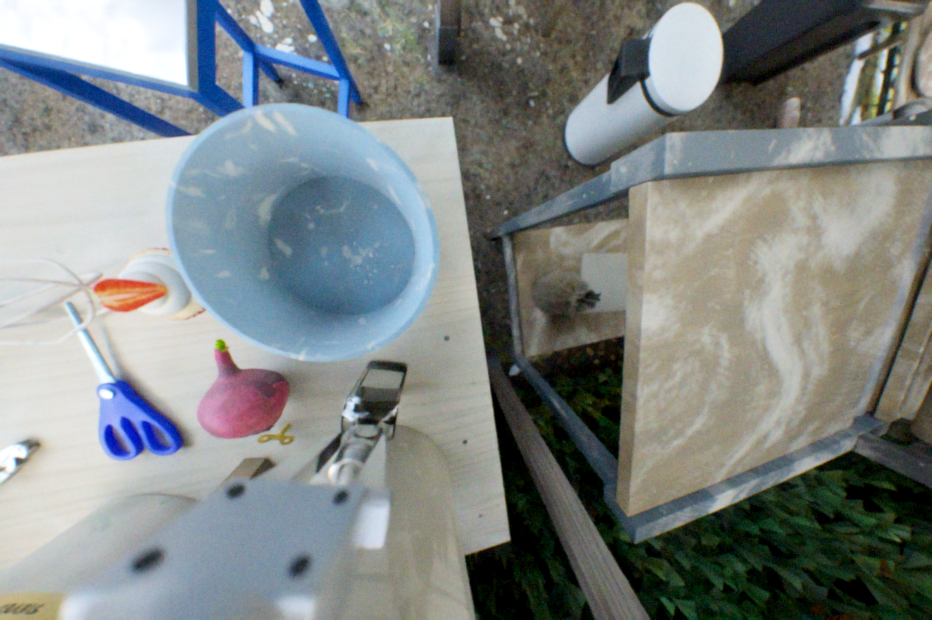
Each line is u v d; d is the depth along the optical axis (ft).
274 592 0.192
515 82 2.941
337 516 0.278
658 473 1.158
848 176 0.943
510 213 3.320
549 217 1.622
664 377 1.003
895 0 2.087
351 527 0.271
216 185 0.531
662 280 0.880
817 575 1.513
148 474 0.863
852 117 4.068
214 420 0.640
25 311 0.678
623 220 2.937
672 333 0.952
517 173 3.210
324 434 0.958
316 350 0.623
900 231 1.098
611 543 1.723
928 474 1.152
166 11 0.840
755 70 3.173
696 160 0.726
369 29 2.548
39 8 0.769
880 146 0.865
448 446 1.087
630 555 1.638
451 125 0.782
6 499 0.787
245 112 0.468
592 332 3.249
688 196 0.817
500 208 3.278
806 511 1.604
